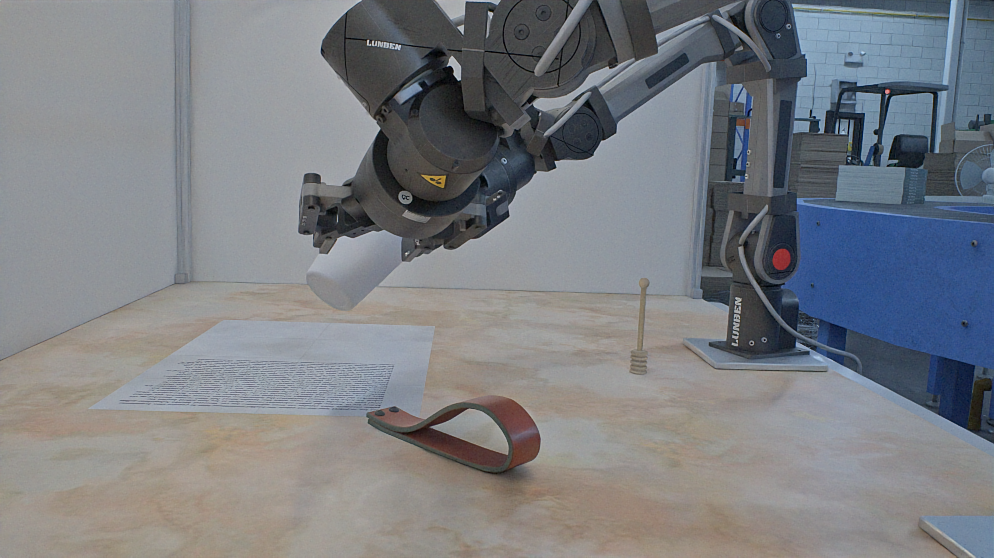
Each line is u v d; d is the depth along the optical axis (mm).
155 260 1332
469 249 1493
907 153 11219
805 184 4899
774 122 970
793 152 4969
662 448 681
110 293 1155
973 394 3159
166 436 660
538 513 543
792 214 976
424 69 471
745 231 970
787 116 973
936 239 1662
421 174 483
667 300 1467
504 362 956
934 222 1665
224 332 1054
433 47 462
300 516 523
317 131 1445
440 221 527
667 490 591
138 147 1243
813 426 756
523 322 1206
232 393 786
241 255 1467
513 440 589
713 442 701
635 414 773
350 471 603
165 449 631
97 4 1080
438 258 1491
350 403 770
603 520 536
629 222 1505
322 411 742
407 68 460
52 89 965
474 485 586
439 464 624
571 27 433
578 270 1512
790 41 937
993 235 1552
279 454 631
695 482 608
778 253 975
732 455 670
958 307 1621
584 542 503
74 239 1037
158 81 1318
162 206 1357
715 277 4112
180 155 1417
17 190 894
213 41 1411
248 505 536
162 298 1281
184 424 691
